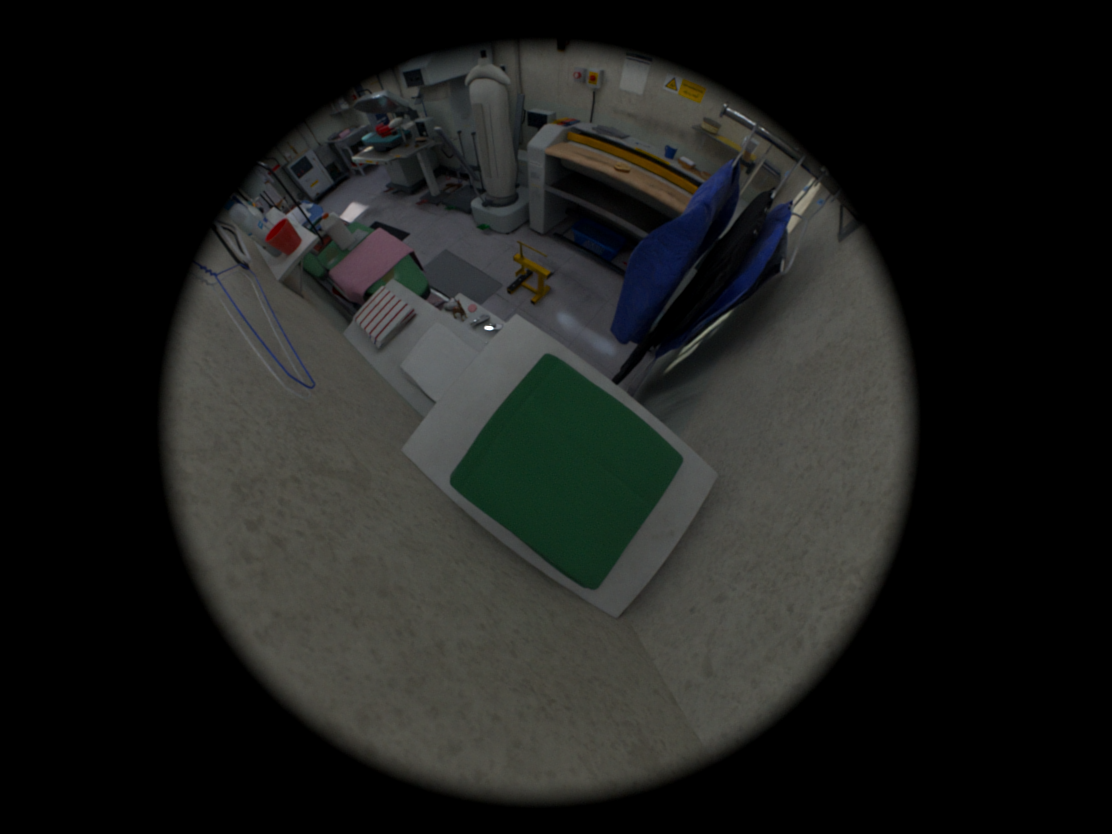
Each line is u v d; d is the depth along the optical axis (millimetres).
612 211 1514
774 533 192
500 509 263
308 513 105
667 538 303
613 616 284
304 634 50
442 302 1358
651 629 252
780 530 186
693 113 708
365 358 714
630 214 1513
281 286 444
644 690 141
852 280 188
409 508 213
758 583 170
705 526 316
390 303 701
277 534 76
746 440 345
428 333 651
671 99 694
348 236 1041
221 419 81
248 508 69
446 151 2099
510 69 862
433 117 1577
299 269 1332
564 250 2131
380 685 55
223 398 90
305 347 307
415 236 2200
